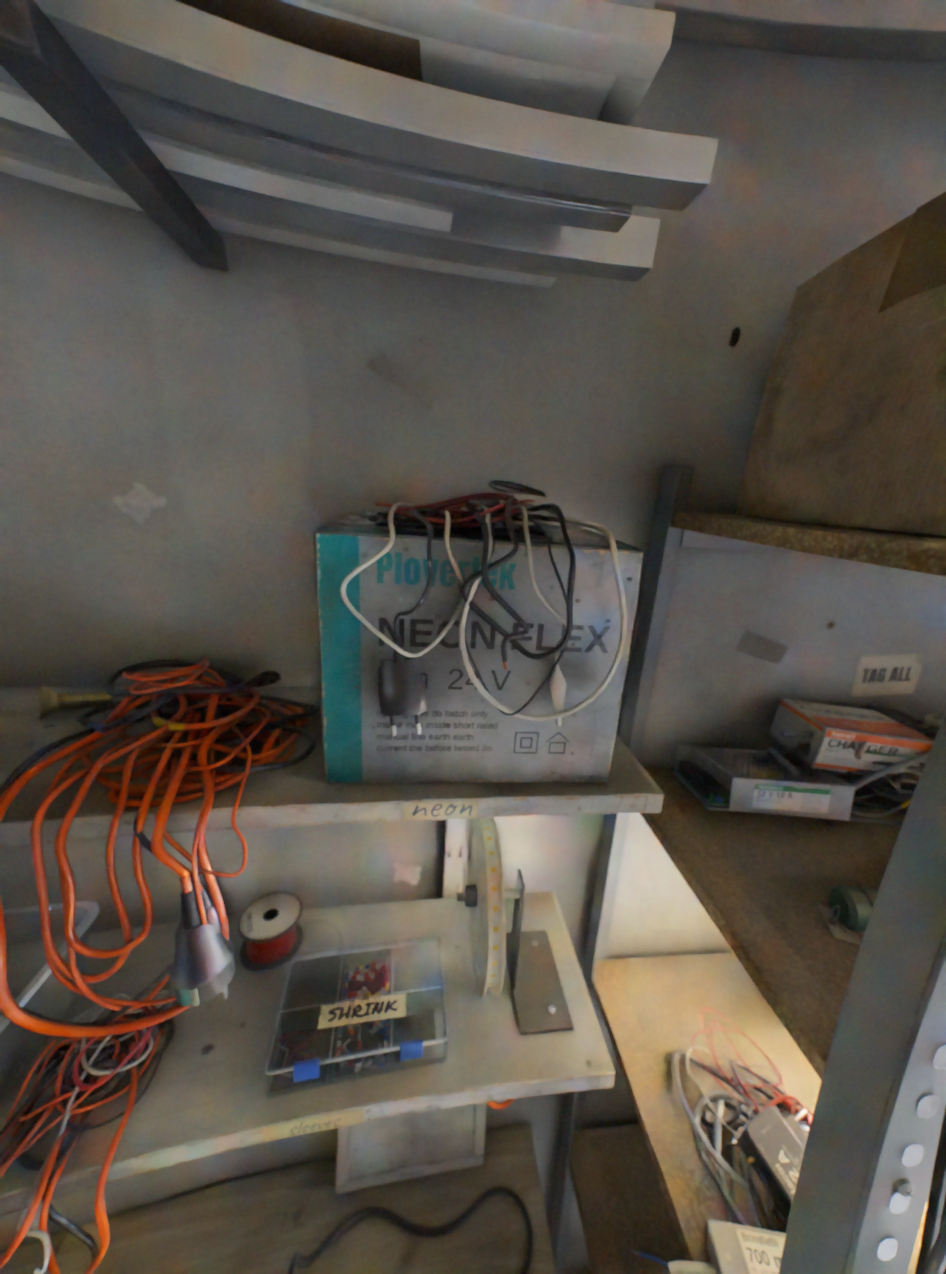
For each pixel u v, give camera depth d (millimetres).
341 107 288
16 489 498
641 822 740
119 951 373
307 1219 795
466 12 271
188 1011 560
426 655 379
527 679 394
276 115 298
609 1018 720
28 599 529
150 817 365
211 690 413
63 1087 480
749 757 653
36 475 496
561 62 291
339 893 702
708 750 666
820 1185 371
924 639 705
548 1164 948
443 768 411
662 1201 854
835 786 587
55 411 483
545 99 316
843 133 507
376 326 494
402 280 486
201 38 276
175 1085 502
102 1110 488
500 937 483
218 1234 784
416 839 693
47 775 400
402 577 358
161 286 464
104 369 477
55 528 512
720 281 527
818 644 684
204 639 565
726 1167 564
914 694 733
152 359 479
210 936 365
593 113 324
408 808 394
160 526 523
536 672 393
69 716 486
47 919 362
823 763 610
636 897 786
